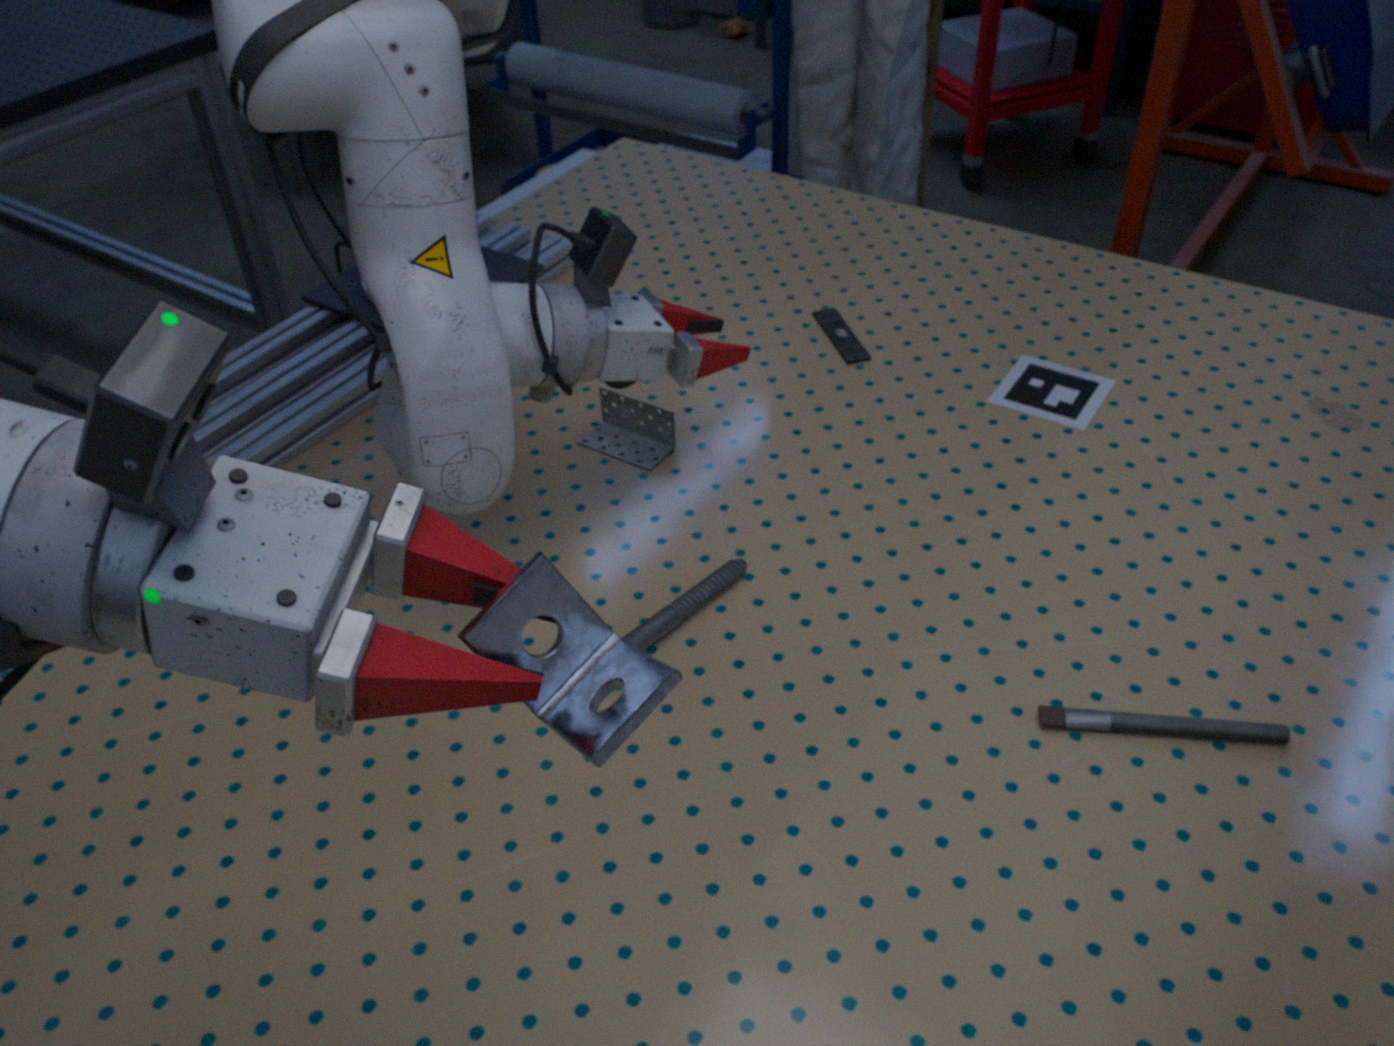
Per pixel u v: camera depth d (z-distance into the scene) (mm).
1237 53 3081
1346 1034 641
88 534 366
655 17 4021
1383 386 1100
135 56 1810
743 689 842
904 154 1951
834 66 1864
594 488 1022
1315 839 734
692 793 775
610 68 2502
